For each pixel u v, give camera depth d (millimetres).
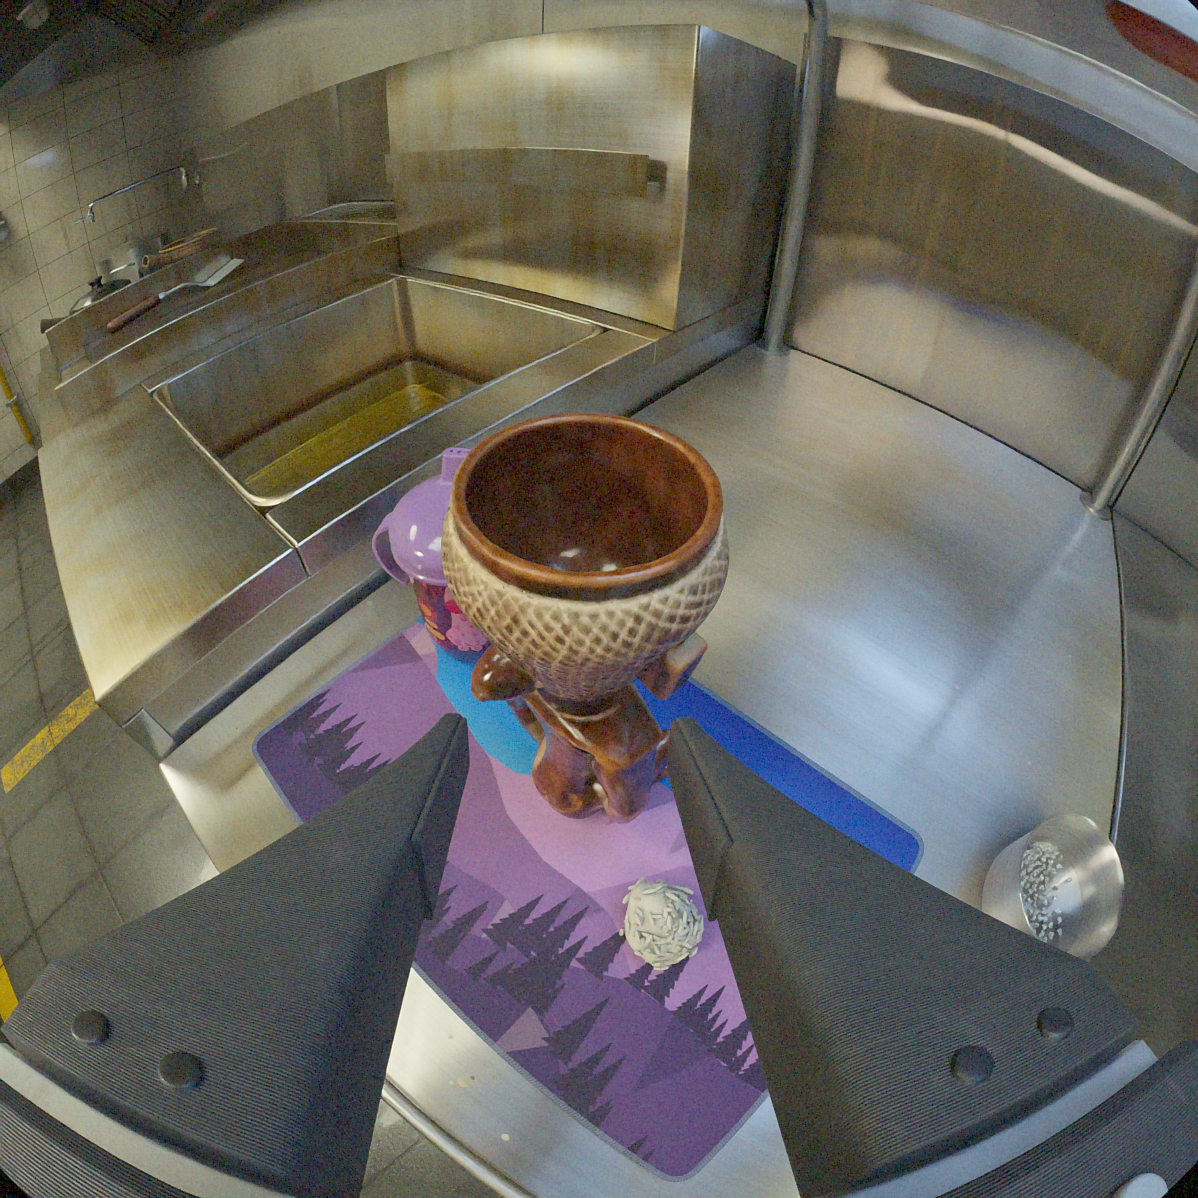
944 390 616
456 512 143
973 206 450
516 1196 199
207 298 832
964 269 506
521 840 275
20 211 1196
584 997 220
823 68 423
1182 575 442
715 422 568
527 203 566
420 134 579
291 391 677
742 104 432
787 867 64
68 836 879
